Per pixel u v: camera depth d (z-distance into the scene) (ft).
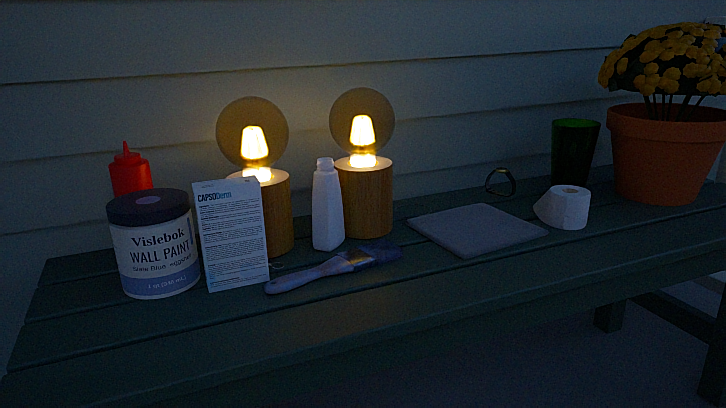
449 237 2.763
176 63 2.714
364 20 3.045
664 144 3.000
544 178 3.761
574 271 2.423
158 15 2.628
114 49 2.590
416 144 3.454
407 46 3.189
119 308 2.208
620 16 3.769
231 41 2.791
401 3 3.107
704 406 3.558
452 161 3.596
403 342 2.274
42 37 2.465
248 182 2.220
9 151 2.553
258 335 1.997
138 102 2.719
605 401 3.620
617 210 3.137
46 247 2.779
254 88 2.929
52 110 2.580
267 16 2.831
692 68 2.737
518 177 3.895
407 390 3.768
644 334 4.348
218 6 2.725
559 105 3.836
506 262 2.525
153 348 1.935
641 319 4.556
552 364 4.007
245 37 2.813
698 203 3.216
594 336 4.336
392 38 3.138
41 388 1.741
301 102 3.052
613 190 3.480
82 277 2.504
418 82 3.313
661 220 3.014
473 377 3.885
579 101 3.900
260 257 2.348
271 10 2.831
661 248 2.632
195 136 2.870
